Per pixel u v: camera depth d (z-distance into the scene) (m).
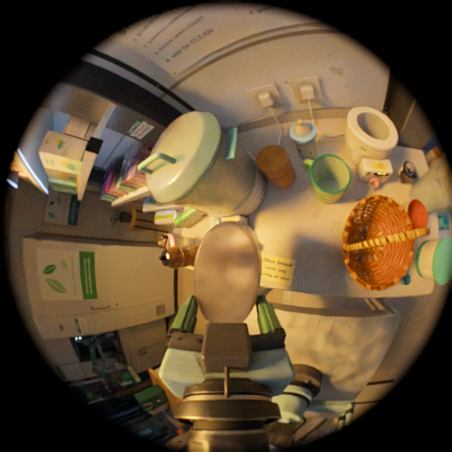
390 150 0.156
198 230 0.559
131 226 1.610
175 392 0.064
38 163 0.206
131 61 0.145
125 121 0.288
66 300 0.668
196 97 0.331
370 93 0.157
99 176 0.777
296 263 0.367
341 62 0.118
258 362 0.078
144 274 1.460
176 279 1.902
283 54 0.158
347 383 0.176
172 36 0.106
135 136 0.371
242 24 0.089
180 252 0.377
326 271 0.321
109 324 1.007
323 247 0.333
